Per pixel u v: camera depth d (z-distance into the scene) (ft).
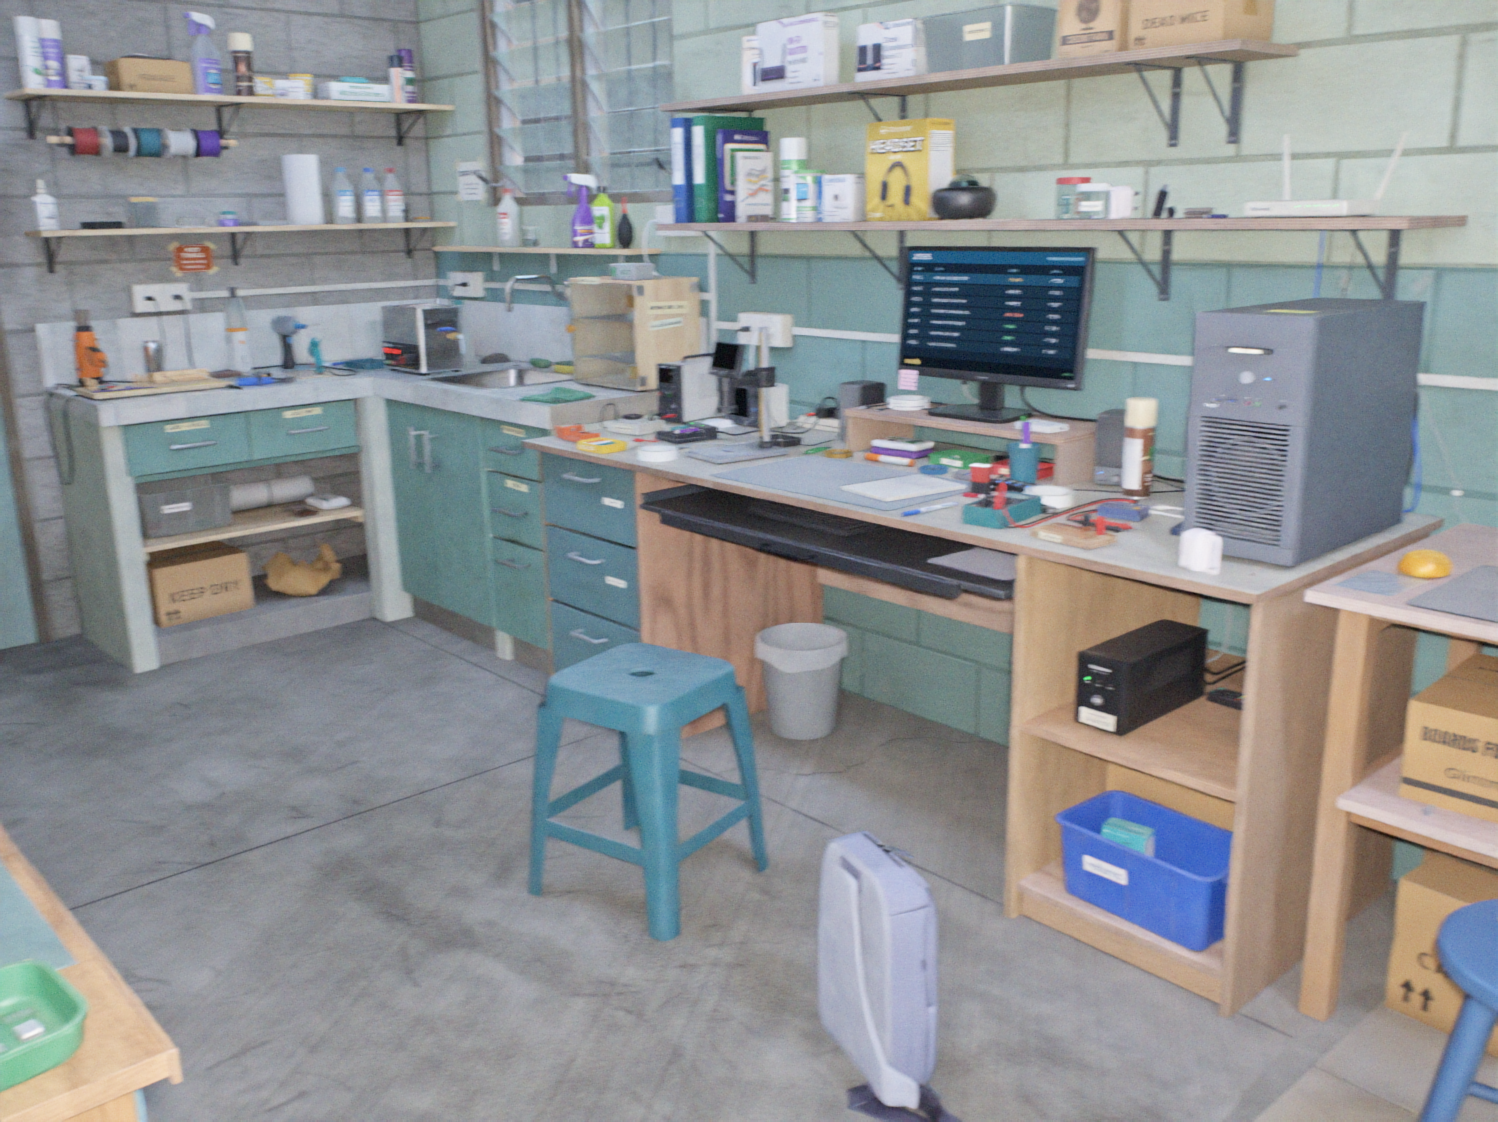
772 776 10.396
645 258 12.651
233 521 13.994
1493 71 7.335
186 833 9.619
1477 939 5.241
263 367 14.995
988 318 9.740
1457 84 7.486
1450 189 7.605
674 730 8.003
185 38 13.937
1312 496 6.825
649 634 10.717
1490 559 7.012
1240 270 8.630
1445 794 6.550
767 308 12.041
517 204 14.868
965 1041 7.054
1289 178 8.062
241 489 14.375
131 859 9.243
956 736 11.110
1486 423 7.691
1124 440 8.836
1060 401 9.858
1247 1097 6.569
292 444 13.628
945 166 9.815
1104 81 9.116
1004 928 8.148
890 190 10.010
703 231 11.609
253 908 8.554
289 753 11.022
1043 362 9.435
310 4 14.747
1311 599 6.517
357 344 15.773
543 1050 7.046
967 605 10.679
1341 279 8.159
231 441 13.200
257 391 13.232
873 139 10.054
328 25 14.921
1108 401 9.551
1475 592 6.400
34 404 13.580
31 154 13.167
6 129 12.989
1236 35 7.846
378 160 15.597
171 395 12.830
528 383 14.324
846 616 12.000
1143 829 7.881
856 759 10.686
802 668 10.820
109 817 9.901
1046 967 7.723
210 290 14.564
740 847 9.248
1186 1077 6.730
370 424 13.990
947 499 8.694
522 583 12.595
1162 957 7.570
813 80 10.466
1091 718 7.778
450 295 15.461
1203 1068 6.797
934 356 10.125
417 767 10.694
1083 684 7.778
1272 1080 6.691
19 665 13.347
